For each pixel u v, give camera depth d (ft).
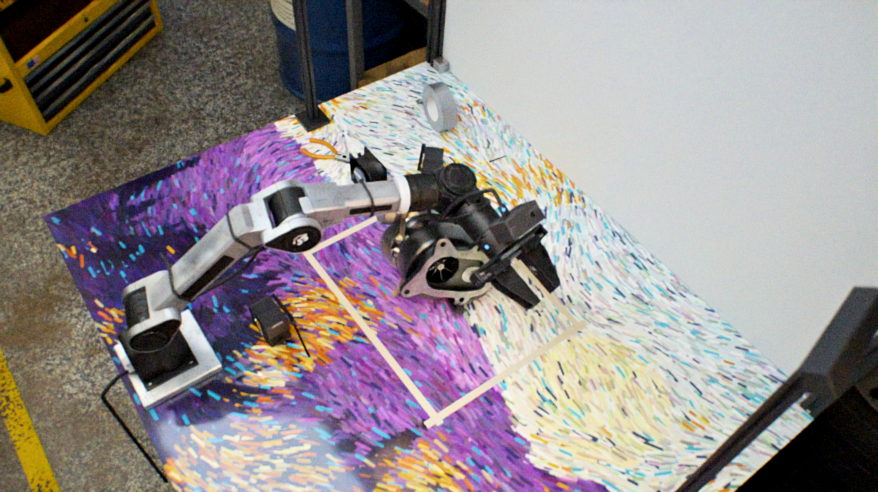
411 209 3.369
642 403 3.760
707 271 4.061
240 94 9.527
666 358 3.942
